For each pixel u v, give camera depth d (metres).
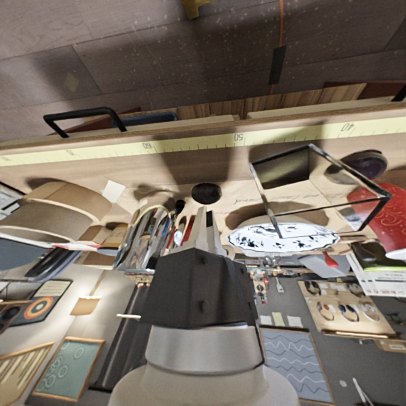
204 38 0.537
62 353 1.716
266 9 0.475
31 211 0.174
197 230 0.134
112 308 2.067
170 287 0.081
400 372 1.374
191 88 0.674
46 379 1.569
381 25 0.493
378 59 0.565
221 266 0.102
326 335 1.618
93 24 0.519
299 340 1.575
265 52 0.561
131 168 0.179
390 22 0.487
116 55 0.588
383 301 1.786
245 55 0.571
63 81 0.672
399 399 1.268
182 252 0.097
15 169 0.190
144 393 0.057
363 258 0.310
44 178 0.204
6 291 1.370
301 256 1.550
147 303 0.085
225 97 0.700
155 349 0.065
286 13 0.480
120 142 0.146
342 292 1.881
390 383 1.334
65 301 1.923
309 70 0.601
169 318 0.068
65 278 1.938
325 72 0.605
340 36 0.518
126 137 0.142
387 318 1.667
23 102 0.760
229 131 0.131
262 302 1.798
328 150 0.144
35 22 0.521
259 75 0.623
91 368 1.599
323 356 1.504
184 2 0.384
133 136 0.140
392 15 0.475
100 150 0.156
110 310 2.051
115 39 0.549
